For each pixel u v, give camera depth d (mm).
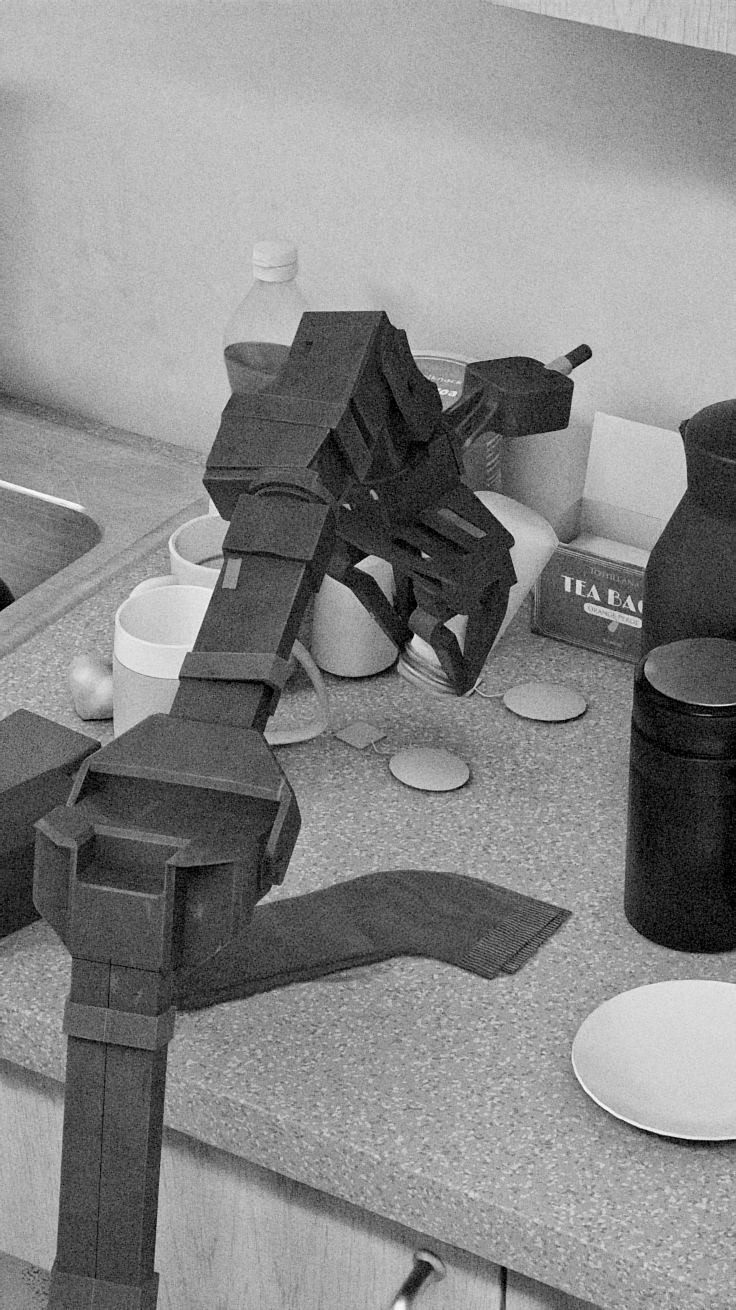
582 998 1855
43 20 2347
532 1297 1777
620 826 2006
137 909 1431
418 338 2284
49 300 2462
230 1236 1895
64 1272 1482
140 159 2354
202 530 2153
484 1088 1785
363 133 2234
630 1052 1800
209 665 1538
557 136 2149
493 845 1989
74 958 1445
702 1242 1675
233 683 1535
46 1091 1931
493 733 2099
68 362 2479
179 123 2319
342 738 2092
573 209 2166
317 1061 1806
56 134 2387
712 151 2089
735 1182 1715
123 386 2458
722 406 1936
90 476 2404
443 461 1710
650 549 2203
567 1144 1743
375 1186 1747
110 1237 1471
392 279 2275
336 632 2140
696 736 1816
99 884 1436
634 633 2158
